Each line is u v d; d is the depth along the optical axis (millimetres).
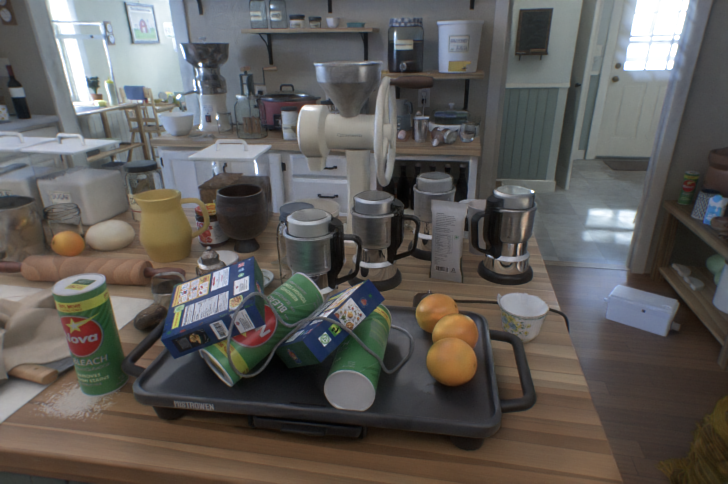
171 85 5792
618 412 1964
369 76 1123
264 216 1206
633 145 5798
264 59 3014
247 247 1235
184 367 718
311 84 3019
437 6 2726
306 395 657
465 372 638
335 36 2885
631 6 5277
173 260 1192
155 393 652
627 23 5341
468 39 2534
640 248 3028
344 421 618
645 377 2162
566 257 3327
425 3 2731
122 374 764
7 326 874
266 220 1222
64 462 646
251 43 2991
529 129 4552
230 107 3174
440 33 2591
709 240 2353
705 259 2997
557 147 4570
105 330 721
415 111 2966
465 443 624
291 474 609
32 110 3451
